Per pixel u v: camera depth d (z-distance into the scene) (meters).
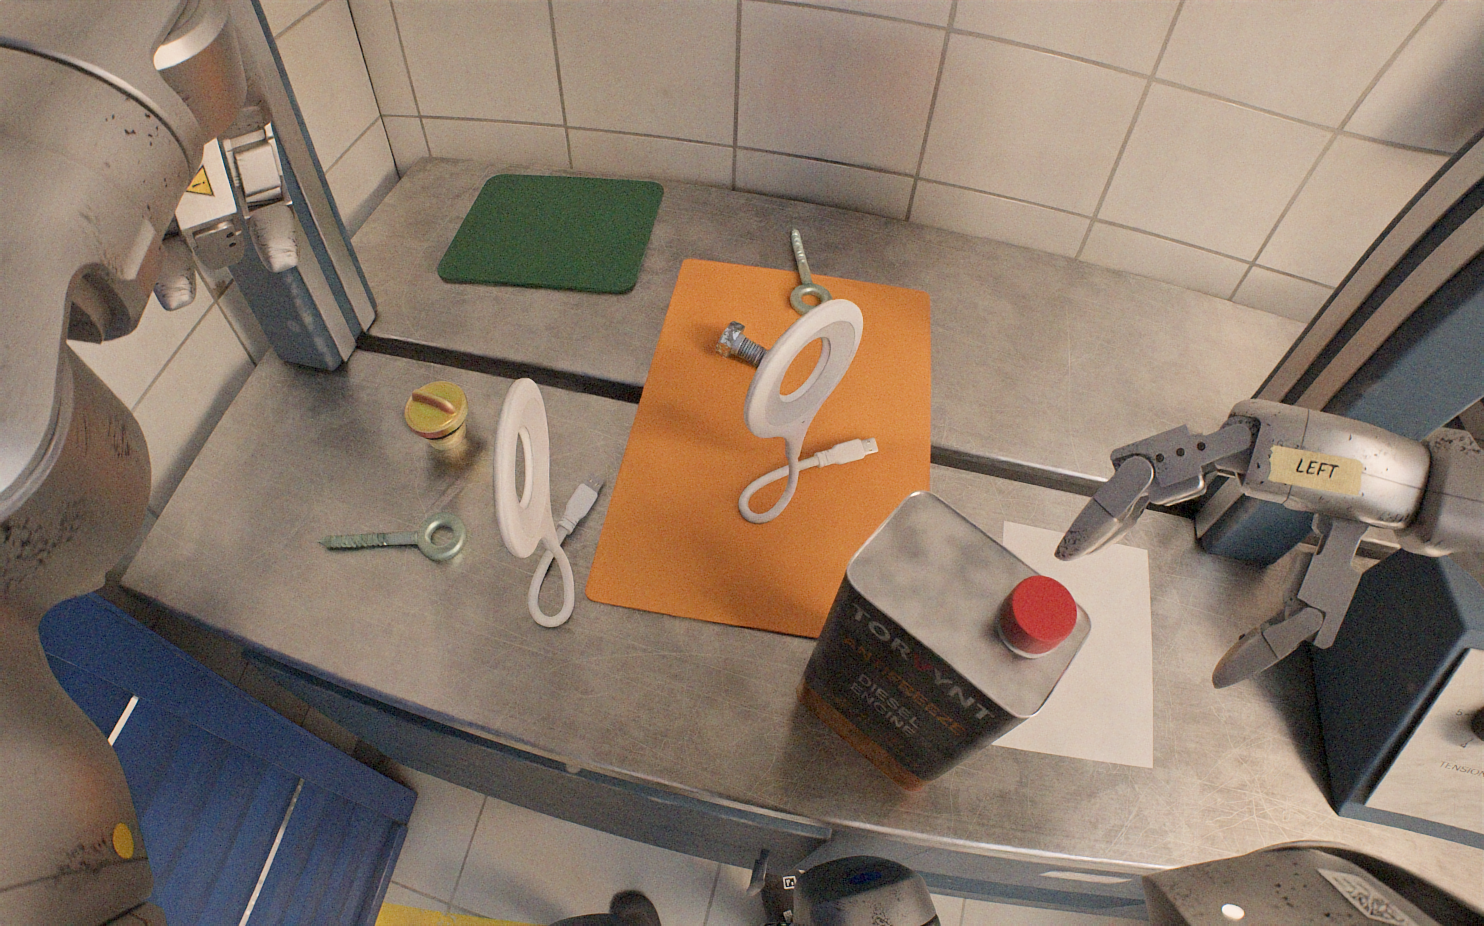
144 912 0.127
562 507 0.575
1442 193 0.337
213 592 0.519
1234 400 0.657
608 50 0.728
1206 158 0.651
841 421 0.625
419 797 1.143
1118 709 0.487
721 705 0.491
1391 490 0.241
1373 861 0.164
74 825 0.117
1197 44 0.567
